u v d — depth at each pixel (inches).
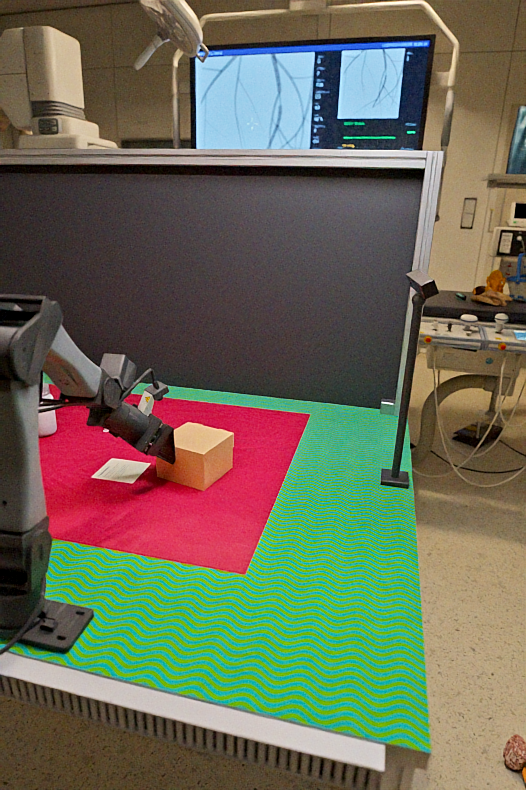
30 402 25.29
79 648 26.57
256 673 25.49
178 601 30.02
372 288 55.97
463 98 159.42
